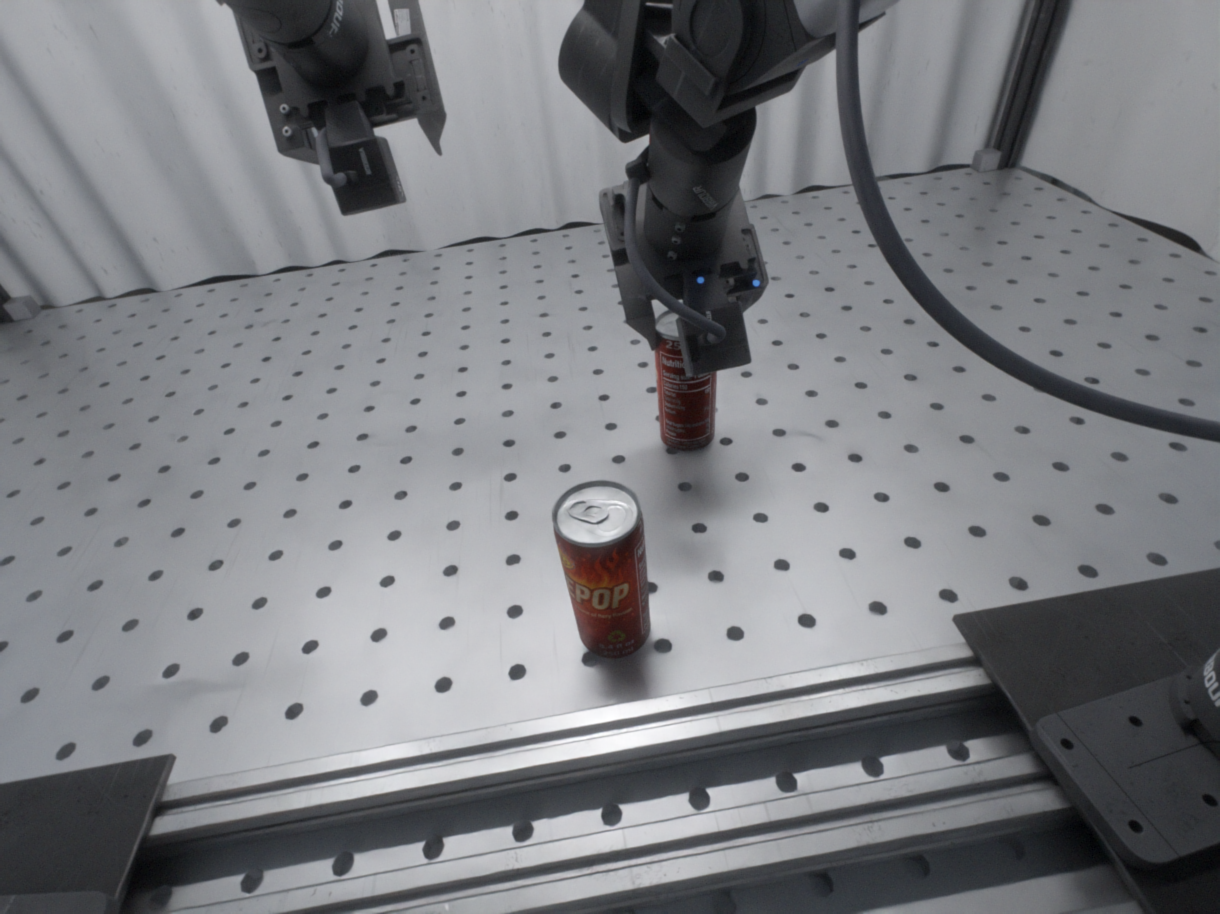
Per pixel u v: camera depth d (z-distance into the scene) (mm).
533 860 315
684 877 303
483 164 944
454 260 967
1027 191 940
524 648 442
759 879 316
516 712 407
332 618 479
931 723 375
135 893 351
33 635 497
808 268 827
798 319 734
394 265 976
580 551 353
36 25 777
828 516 504
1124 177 837
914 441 559
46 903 308
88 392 777
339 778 361
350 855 360
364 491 585
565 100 913
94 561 552
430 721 409
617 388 668
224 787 359
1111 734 316
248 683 444
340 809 351
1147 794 295
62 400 769
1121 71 830
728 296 451
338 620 477
